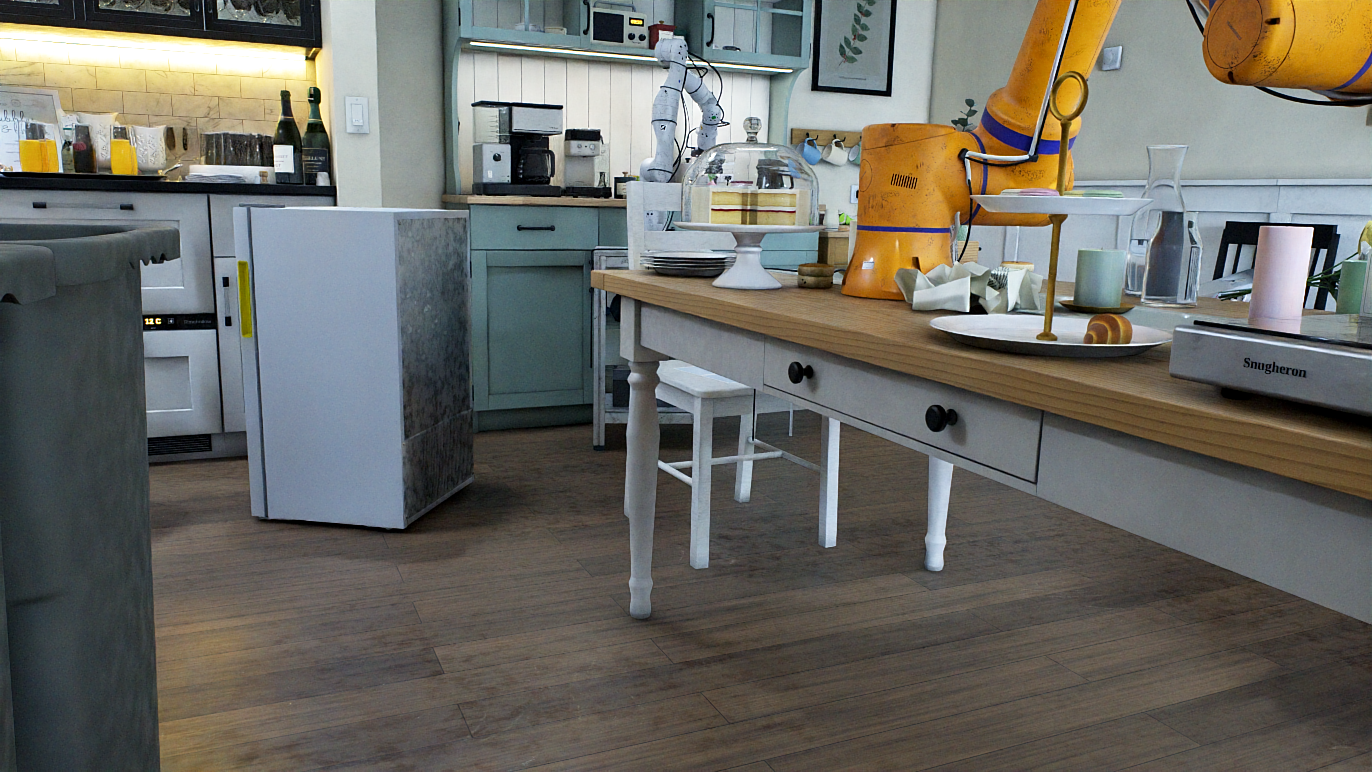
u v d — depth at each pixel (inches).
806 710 71.49
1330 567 30.13
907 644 82.64
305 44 137.03
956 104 189.41
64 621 22.21
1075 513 119.36
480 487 123.80
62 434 21.57
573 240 151.97
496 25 158.47
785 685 75.11
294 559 98.14
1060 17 59.59
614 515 114.22
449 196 154.58
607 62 166.98
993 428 43.25
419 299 106.46
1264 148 133.73
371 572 95.30
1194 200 143.15
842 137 188.72
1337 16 37.01
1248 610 91.51
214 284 128.42
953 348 43.87
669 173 141.86
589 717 69.77
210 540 102.83
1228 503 33.14
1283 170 131.50
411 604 88.14
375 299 101.73
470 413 121.73
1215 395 34.19
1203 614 90.34
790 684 75.28
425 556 99.85
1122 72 154.12
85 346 22.47
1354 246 123.57
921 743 67.50
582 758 64.66
